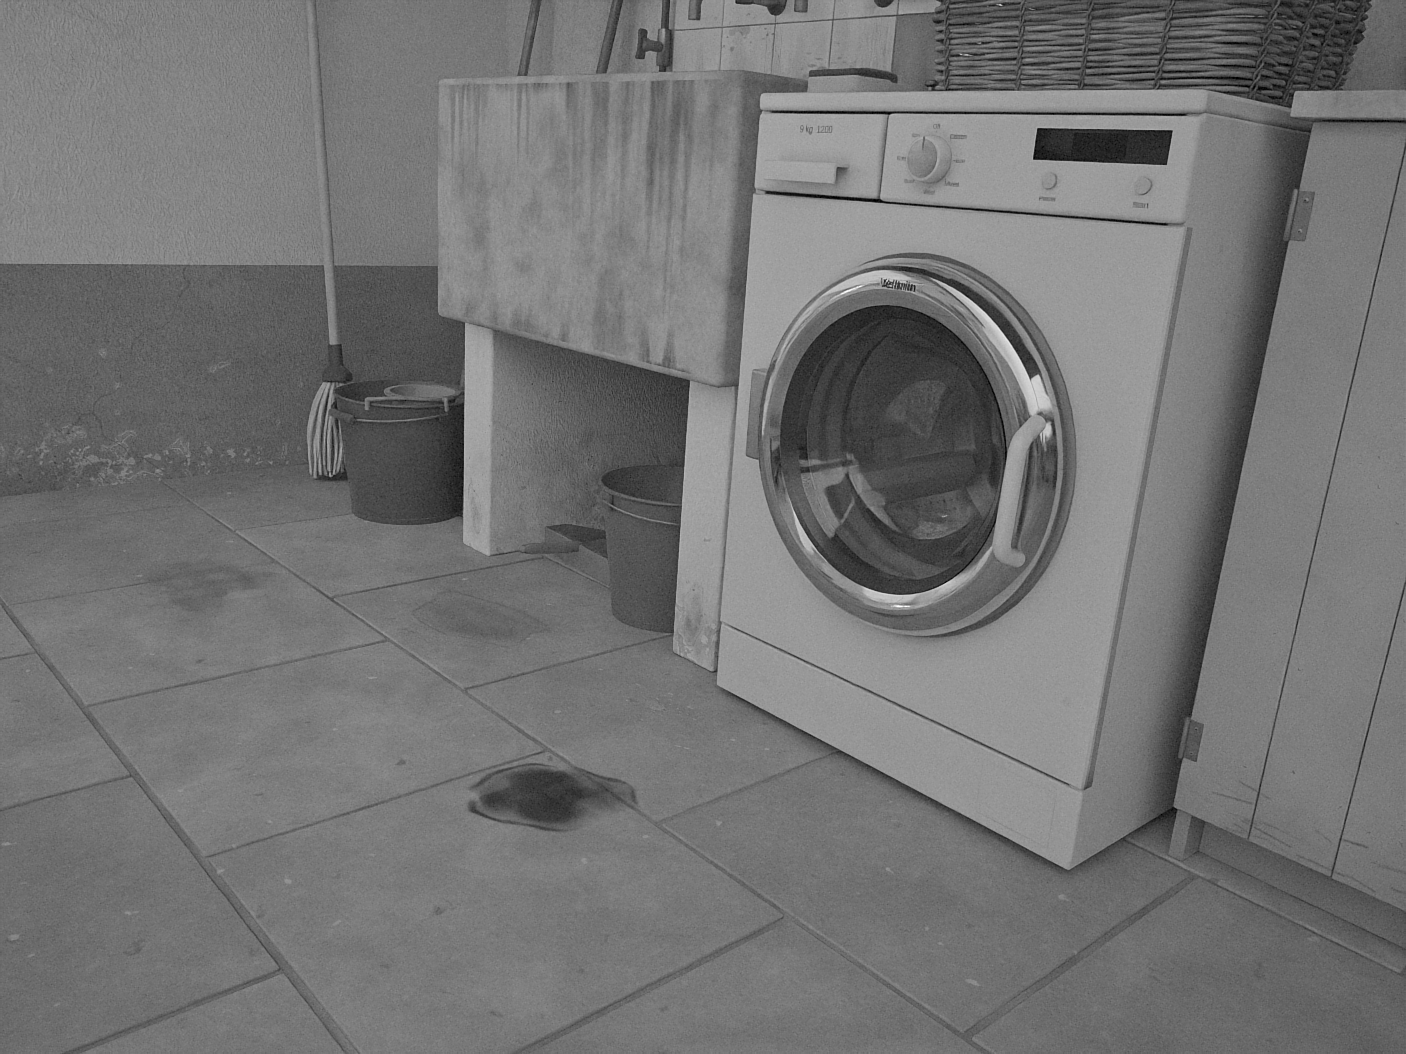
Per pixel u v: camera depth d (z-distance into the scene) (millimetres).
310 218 2743
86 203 2426
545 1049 1023
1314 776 1238
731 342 1644
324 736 1545
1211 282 1187
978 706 1383
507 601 2069
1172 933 1251
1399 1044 1105
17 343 2409
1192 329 1186
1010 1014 1109
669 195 1668
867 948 1191
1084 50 1287
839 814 1442
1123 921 1271
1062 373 1239
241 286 2678
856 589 1445
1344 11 1291
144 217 2506
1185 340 1182
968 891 1301
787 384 1487
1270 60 1196
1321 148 1148
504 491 2276
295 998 1063
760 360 1576
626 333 1786
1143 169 1137
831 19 2156
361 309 2884
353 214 2809
